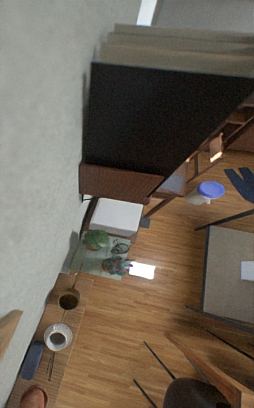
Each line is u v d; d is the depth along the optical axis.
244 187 1.960
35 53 0.119
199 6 1.244
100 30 0.224
